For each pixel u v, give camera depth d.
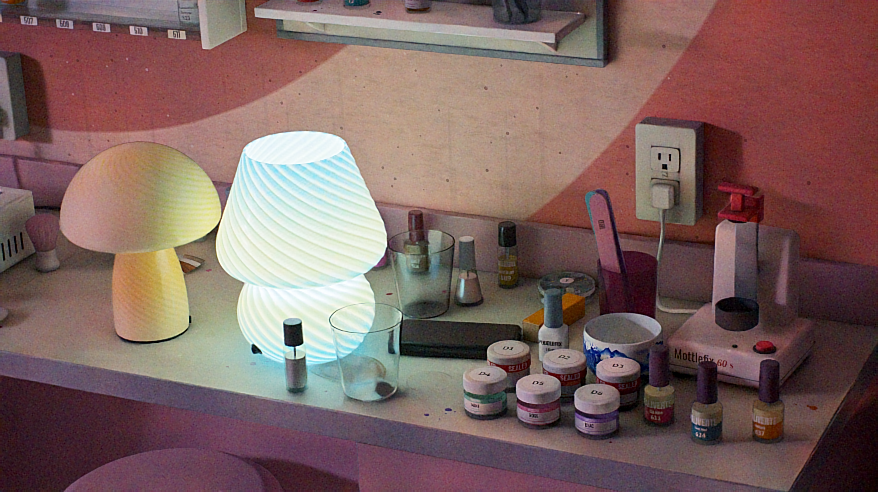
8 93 2.609
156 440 2.665
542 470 1.969
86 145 2.628
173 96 2.536
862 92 2.129
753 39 2.162
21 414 2.759
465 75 2.337
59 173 2.635
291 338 2.078
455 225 2.391
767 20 2.147
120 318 2.237
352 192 2.104
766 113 2.187
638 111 2.255
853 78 2.128
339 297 2.134
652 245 2.283
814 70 2.144
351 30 2.367
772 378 1.927
